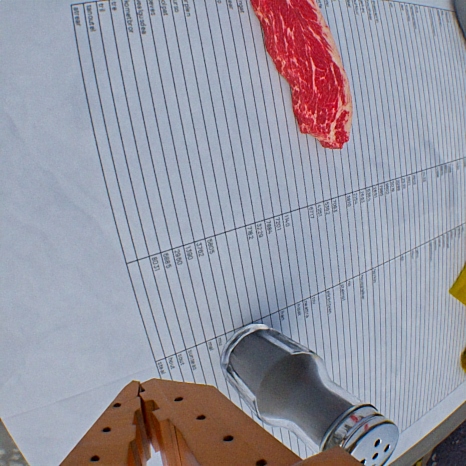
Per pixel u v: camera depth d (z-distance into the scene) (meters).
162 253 0.199
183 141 0.193
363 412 0.152
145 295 0.198
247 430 0.074
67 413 0.189
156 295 0.201
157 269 0.199
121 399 0.090
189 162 0.196
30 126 0.158
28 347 0.175
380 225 0.267
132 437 0.075
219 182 0.206
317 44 0.206
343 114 0.222
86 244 0.180
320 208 0.240
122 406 0.087
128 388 0.095
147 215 0.191
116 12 0.165
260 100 0.208
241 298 0.225
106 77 0.170
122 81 0.173
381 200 0.263
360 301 0.272
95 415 0.197
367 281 0.271
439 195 0.294
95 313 0.188
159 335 0.206
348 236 0.255
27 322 0.173
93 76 0.167
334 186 0.242
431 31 0.262
